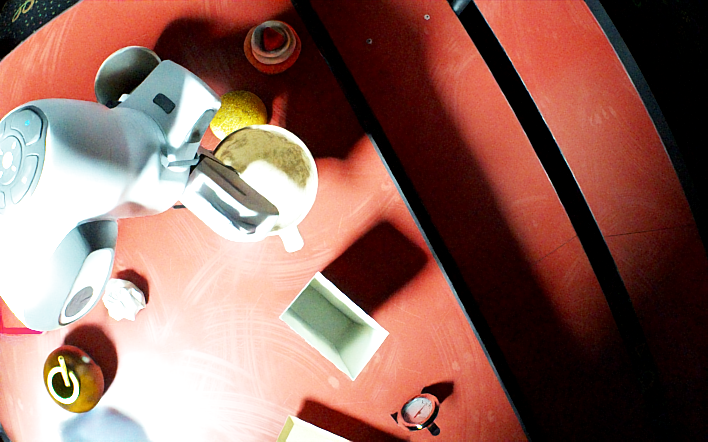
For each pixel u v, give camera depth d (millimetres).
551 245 1092
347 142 745
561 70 845
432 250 750
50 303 334
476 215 1071
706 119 1744
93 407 610
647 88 701
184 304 692
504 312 1063
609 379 1091
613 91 750
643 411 1101
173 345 684
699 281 738
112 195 350
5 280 324
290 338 710
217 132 696
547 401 1062
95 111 334
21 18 1370
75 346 622
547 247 1090
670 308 847
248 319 703
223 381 690
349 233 734
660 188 750
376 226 741
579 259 1100
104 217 362
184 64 718
